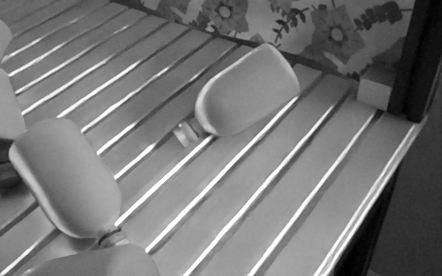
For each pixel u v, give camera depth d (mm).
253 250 418
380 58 552
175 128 554
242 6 654
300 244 419
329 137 521
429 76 482
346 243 432
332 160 494
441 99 742
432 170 839
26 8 817
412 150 840
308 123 541
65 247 434
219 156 510
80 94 614
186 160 512
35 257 428
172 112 573
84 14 786
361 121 537
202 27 718
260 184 476
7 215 467
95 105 594
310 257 408
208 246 424
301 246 417
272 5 623
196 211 455
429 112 770
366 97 551
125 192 480
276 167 492
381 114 562
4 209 474
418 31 460
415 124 529
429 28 461
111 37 729
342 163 506
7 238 446
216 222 444
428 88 491
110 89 618
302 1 590
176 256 418
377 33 535
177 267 410
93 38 723
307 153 504
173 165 504
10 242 442
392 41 531
